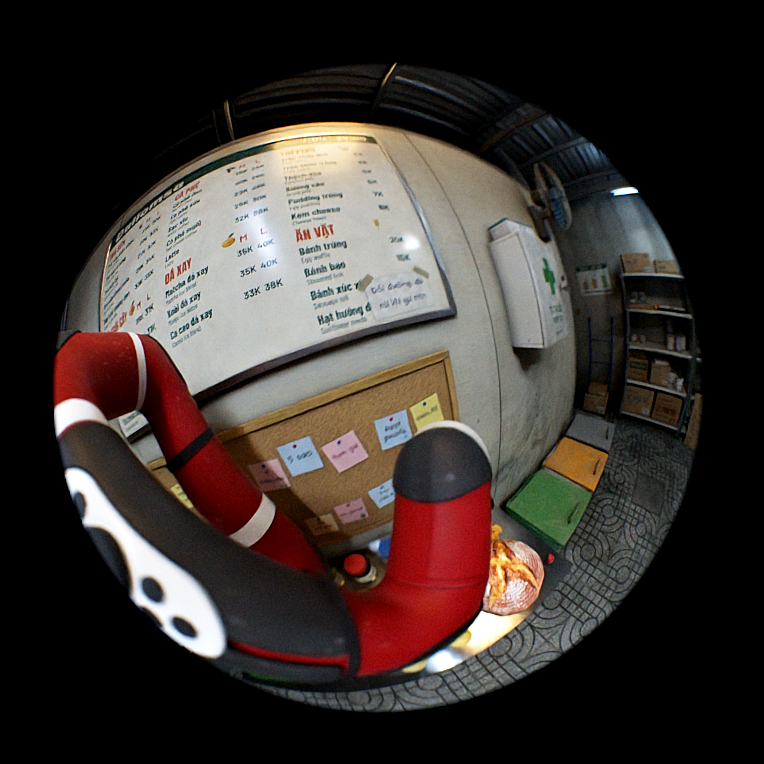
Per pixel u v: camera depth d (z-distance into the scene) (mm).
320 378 343
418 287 359
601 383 1206
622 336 843
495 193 399
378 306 341
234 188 170
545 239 527
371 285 329
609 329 1015
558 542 314
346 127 182
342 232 288
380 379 364
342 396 346
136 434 181
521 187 454
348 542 443
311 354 330
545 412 703
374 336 362
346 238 294
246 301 261
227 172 136
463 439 133
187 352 232
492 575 218
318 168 222
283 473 336
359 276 319
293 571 62
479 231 400
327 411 347
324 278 300
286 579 51
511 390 544
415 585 75
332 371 348
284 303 286
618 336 905
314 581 61
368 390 366
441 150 291
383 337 368
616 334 928
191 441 145
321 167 223
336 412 353
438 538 89
